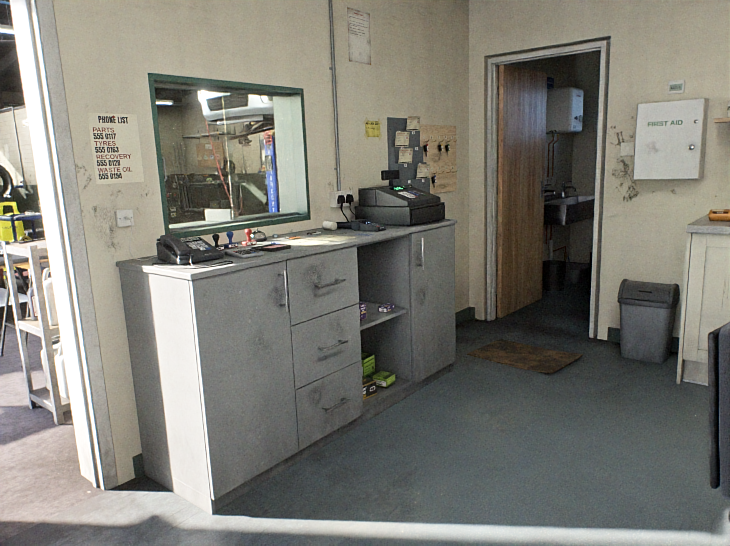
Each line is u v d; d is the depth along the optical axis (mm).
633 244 3763
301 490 2302
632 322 3555
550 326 4355
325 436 2651
